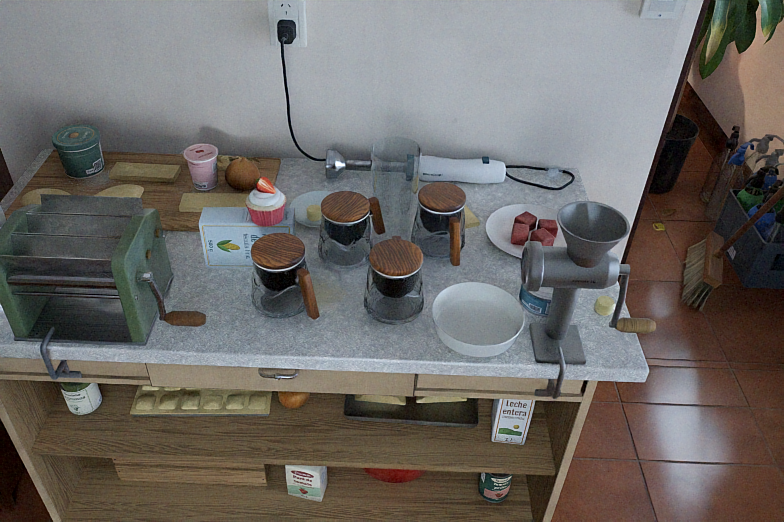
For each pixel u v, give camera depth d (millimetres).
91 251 1042
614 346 1127
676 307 2386
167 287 1199
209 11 1353
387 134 1513
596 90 1434
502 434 1484
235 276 1236
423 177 1461
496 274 1259
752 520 1772
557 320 1091
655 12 1313
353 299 1198
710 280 2314
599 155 1531
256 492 1688
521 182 1494
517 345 1123
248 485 1702
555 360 1088
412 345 1117
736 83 3118
